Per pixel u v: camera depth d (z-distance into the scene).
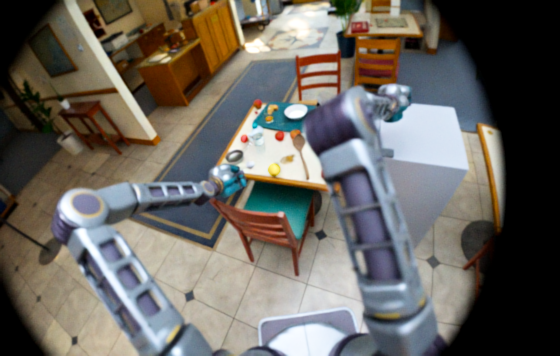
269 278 1.666
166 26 5.038
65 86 2.996
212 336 1.502
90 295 1.934
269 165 1.351
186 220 2.213
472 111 2.138
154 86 3.676
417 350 0.313
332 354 0.531
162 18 4.904
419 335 0.319
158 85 3.620
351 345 0.501
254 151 1.464
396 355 0.335
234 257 1.842
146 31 4.697
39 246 2.534
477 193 1.599
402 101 0.783
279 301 1.546
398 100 0.765
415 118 1.148
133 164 3.069
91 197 0.490
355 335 0.555
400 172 1.065
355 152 0.366
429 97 2.443
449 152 0.960
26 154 4.609
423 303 0.335
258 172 1.337
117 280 0.419
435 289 1.310
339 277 1.542
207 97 3.757
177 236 2.115
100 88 2.688
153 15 4.919
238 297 1.634
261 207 1.495
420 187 1.078
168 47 3.726
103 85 2.614
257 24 5.790
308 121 0.417
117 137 3.283
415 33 2.017
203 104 3.635
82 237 0.432
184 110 3.674
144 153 3.170
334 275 1.560
